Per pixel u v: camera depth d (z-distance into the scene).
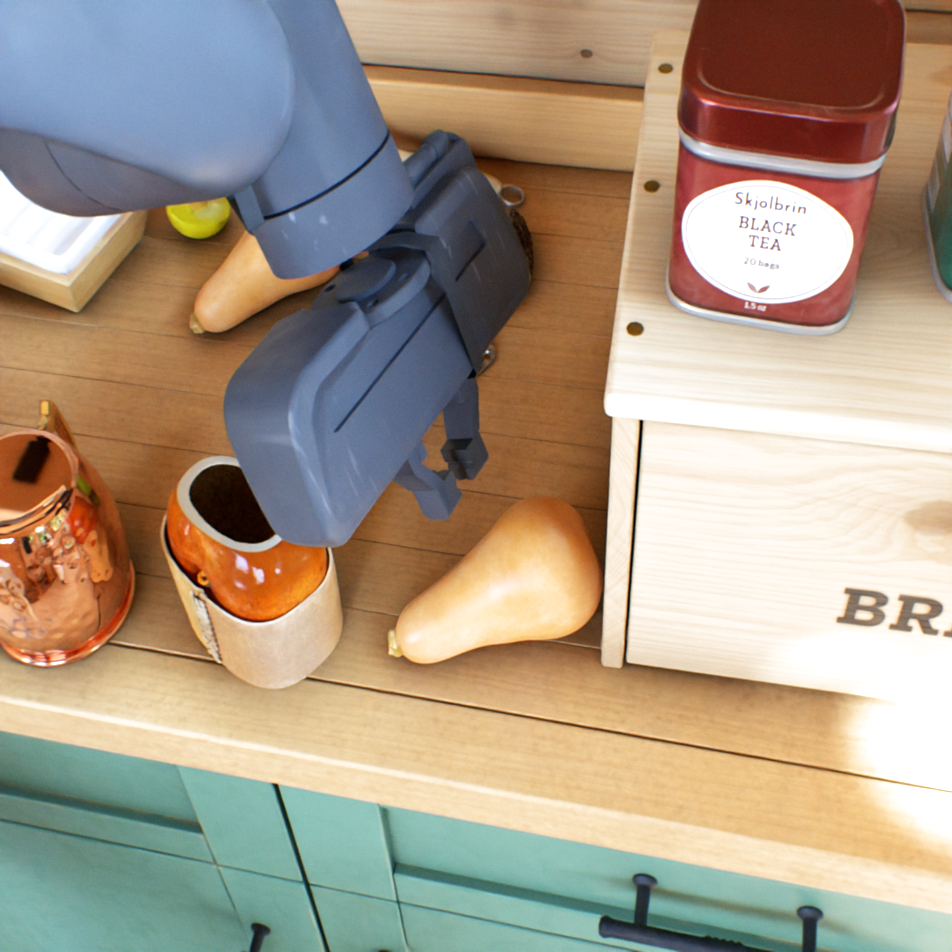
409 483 0.613
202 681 0.681
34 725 0.694
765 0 0.514
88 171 0.455
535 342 0.819
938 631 0.596
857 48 0.491
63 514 0.637
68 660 0.689
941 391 0.516
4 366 0.834
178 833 0.801
